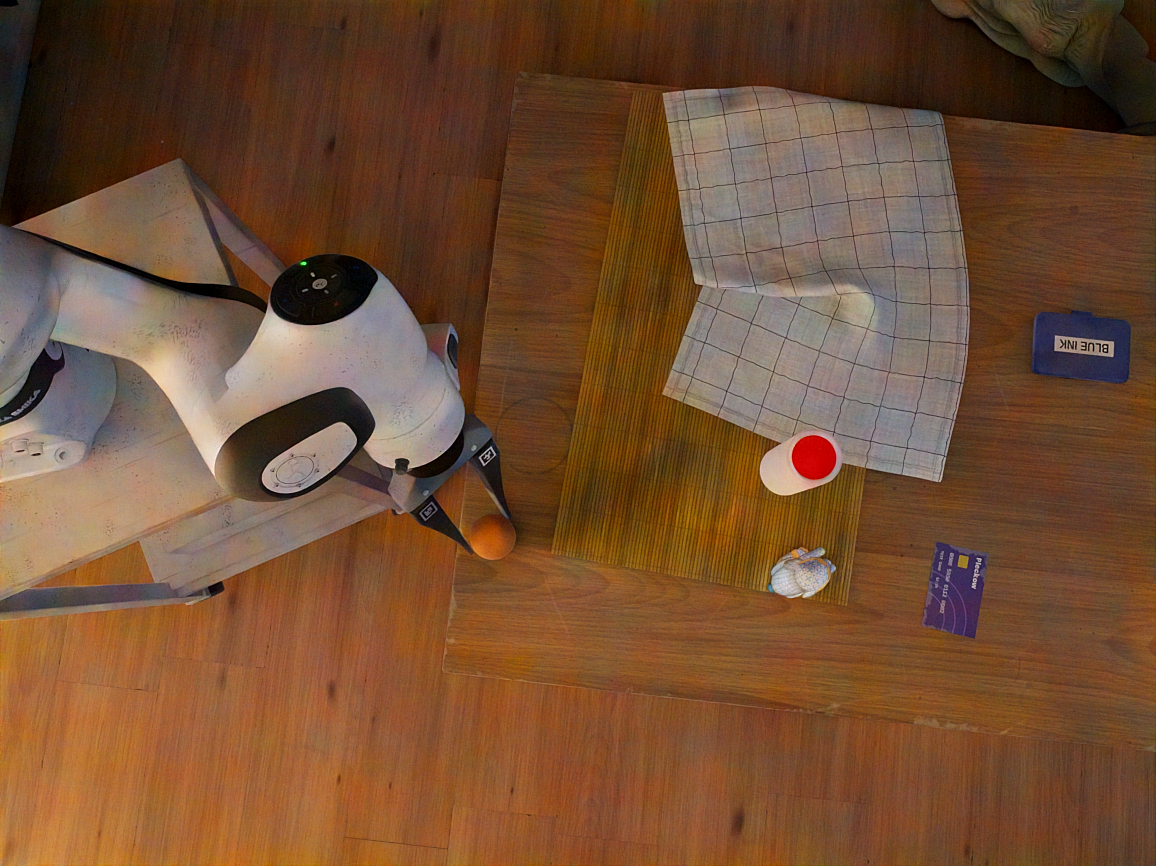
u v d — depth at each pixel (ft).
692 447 3.280
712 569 3.227
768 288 3.316
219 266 3.596
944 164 3.420
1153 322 3.350
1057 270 3.374
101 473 3.496
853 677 3.194
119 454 3.505
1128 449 3.293
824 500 3.257
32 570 3.451
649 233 3.377
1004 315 3.354
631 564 3.229
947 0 6.557
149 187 3.636
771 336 3.325
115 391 3.530
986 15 6.476
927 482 3.278
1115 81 6.400
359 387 2.234
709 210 3.383
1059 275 3.372
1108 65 6.352
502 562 3.243
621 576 3.237
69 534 3.467
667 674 3.195
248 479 2.178
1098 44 6.035
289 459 2.188
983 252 3.383
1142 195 3.410
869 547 3.250
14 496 3.485
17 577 3.447
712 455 3.276
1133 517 3.263
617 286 3.352
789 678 3.194
